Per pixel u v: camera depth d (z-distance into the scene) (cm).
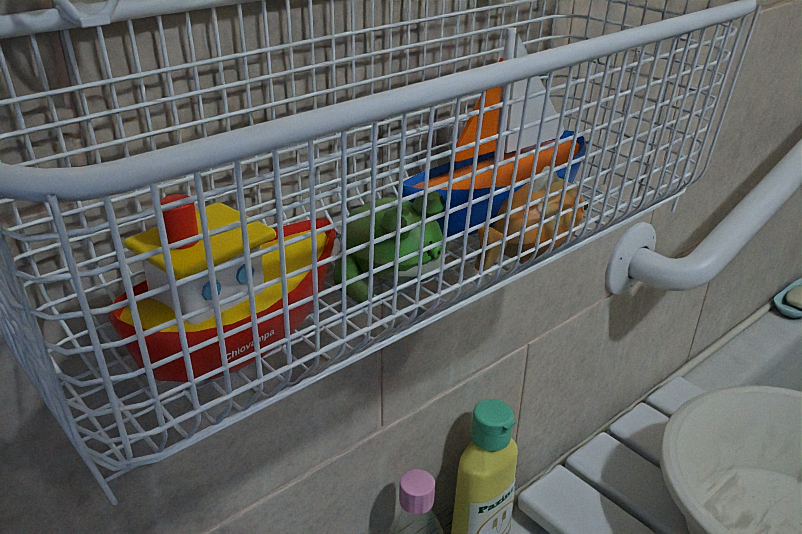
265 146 22.3
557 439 80.4
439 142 48.6
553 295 66.9
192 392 25.8
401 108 25.3
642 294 79.5
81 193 19.3
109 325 35.3
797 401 74.7
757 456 76.7
